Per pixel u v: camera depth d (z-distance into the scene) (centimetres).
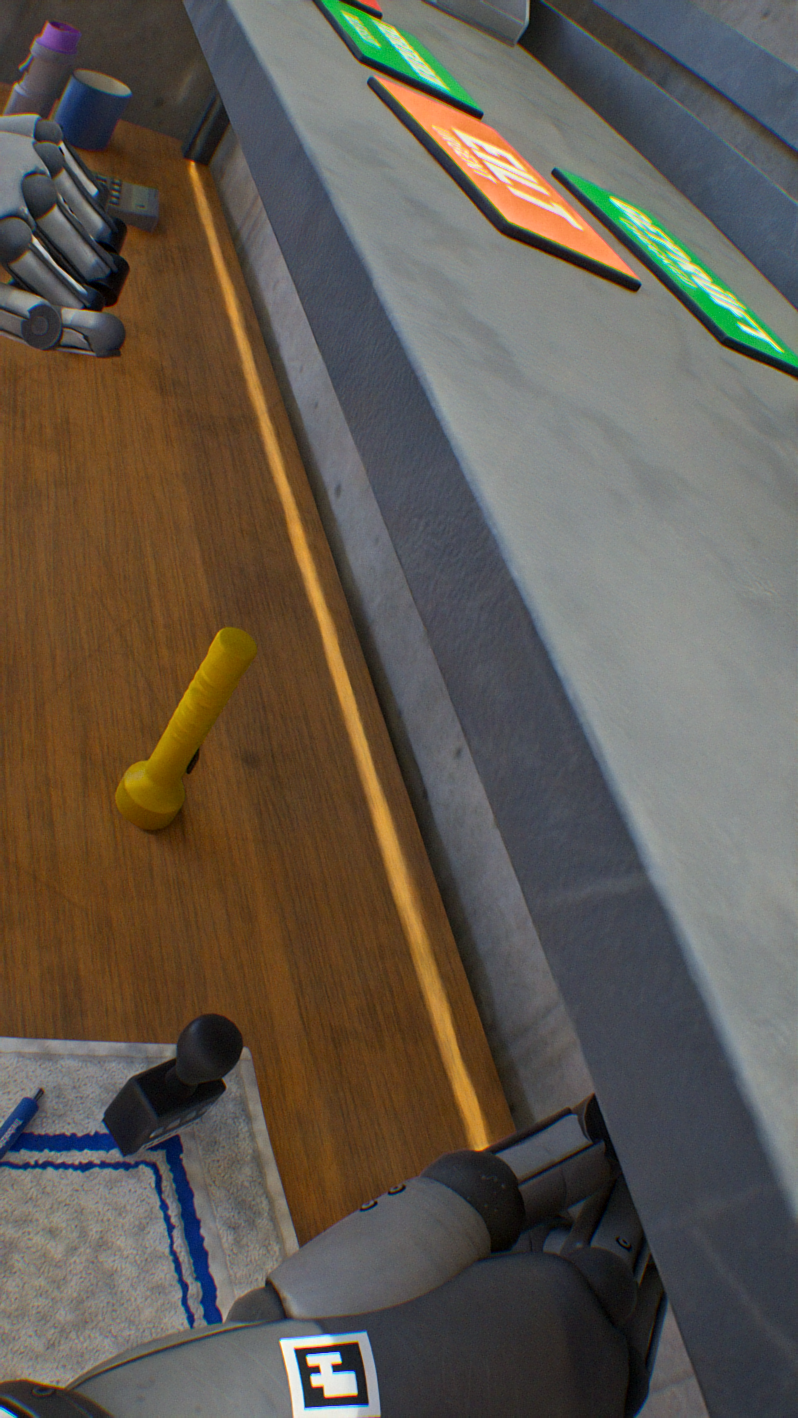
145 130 150.0
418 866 77.9
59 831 64.2
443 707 84.0
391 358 21.9
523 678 16.9
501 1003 73.1
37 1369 43.2
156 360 105.8
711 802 15.8
